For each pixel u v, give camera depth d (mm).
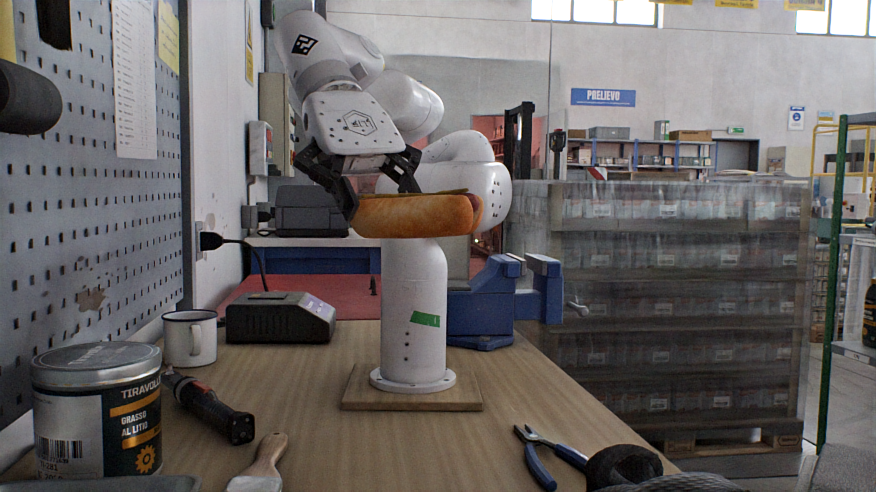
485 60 8091
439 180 898
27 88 531
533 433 788
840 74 12464
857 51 12467
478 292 1245
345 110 774
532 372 1078
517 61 8144
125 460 639
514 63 8141
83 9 833
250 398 927
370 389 934
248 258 2536
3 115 511
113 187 945
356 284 2034
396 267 921
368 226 721
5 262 641
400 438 790
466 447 766
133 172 1035
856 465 1841
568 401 936
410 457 736
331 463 717
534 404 921
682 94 12093
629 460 607
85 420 618
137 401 645
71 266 798
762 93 12294
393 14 11289
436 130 8091
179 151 1329
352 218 730
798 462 2914
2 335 636
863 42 12466
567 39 11722
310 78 794
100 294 891
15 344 661
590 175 3383
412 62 7978
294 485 664
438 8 11378
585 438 800
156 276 1166
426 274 919
